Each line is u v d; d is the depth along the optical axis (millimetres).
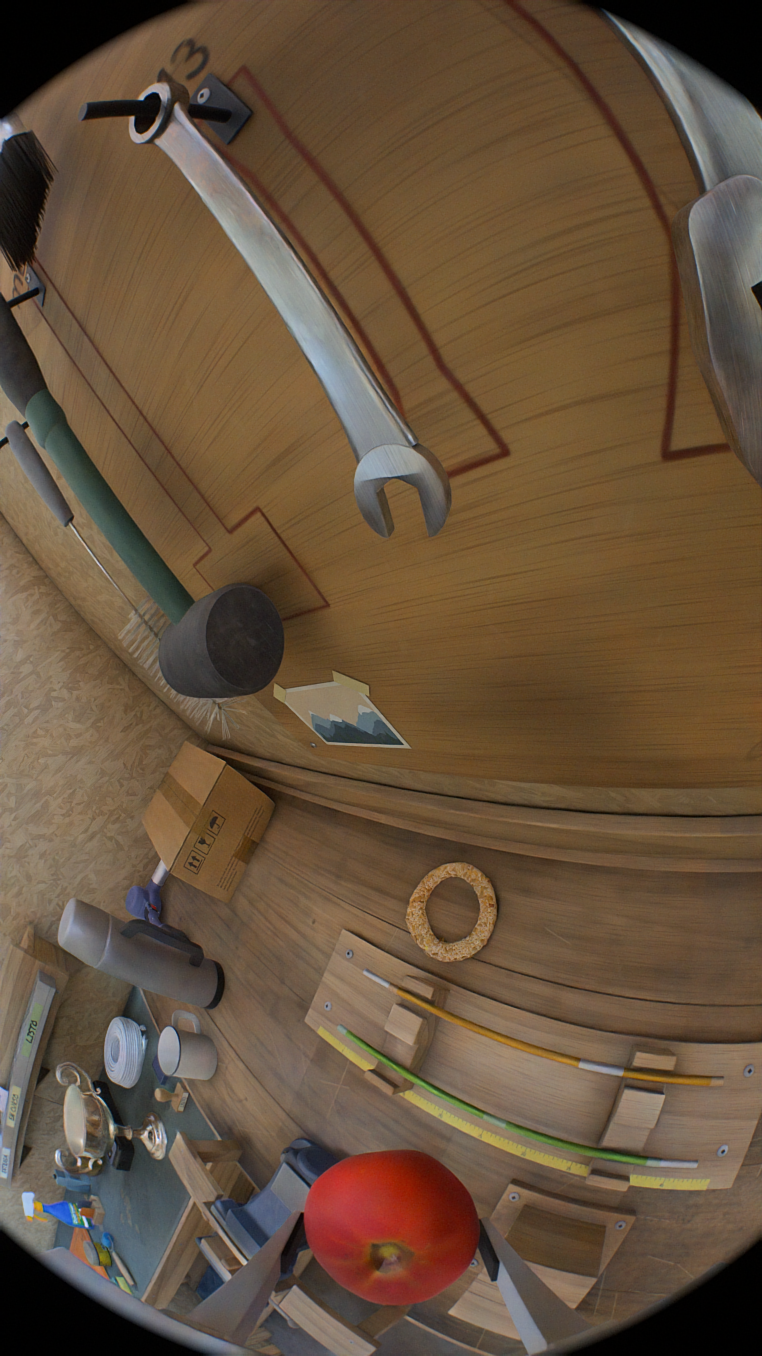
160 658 219
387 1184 53
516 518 131
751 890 203
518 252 62
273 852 635
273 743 599
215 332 110
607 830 293
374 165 51
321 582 209
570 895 332
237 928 559
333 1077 316
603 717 188
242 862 640
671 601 120
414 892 429
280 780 713
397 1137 235
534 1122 187
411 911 413
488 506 132
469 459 121
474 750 280
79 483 138
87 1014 515
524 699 209
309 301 64
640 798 265
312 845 594
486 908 364
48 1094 313
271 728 539
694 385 64
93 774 673
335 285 87
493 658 195
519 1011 274
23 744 536
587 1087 187
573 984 270
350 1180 56
